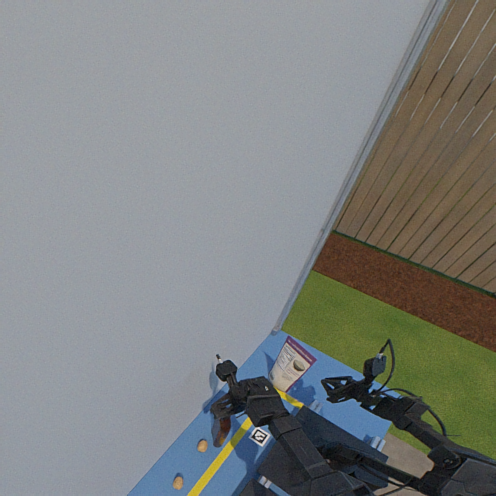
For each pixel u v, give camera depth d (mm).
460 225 2101
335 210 619
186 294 330
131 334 288
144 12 130
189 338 422
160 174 194
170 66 155
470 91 1652
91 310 221
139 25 132
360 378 925
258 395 390
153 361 370
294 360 775
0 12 97
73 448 340
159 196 205
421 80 1730
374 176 2195
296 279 793
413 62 413
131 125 157
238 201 296
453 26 1535
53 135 131
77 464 378
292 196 404
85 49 121
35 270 164
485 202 1939
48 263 168
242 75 198
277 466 740
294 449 345
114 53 131
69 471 371
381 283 2343
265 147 275
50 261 168
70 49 118
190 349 454
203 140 206
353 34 277
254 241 394
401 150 2002
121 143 159
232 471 780
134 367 338
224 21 163
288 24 203
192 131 193
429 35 389
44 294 179
